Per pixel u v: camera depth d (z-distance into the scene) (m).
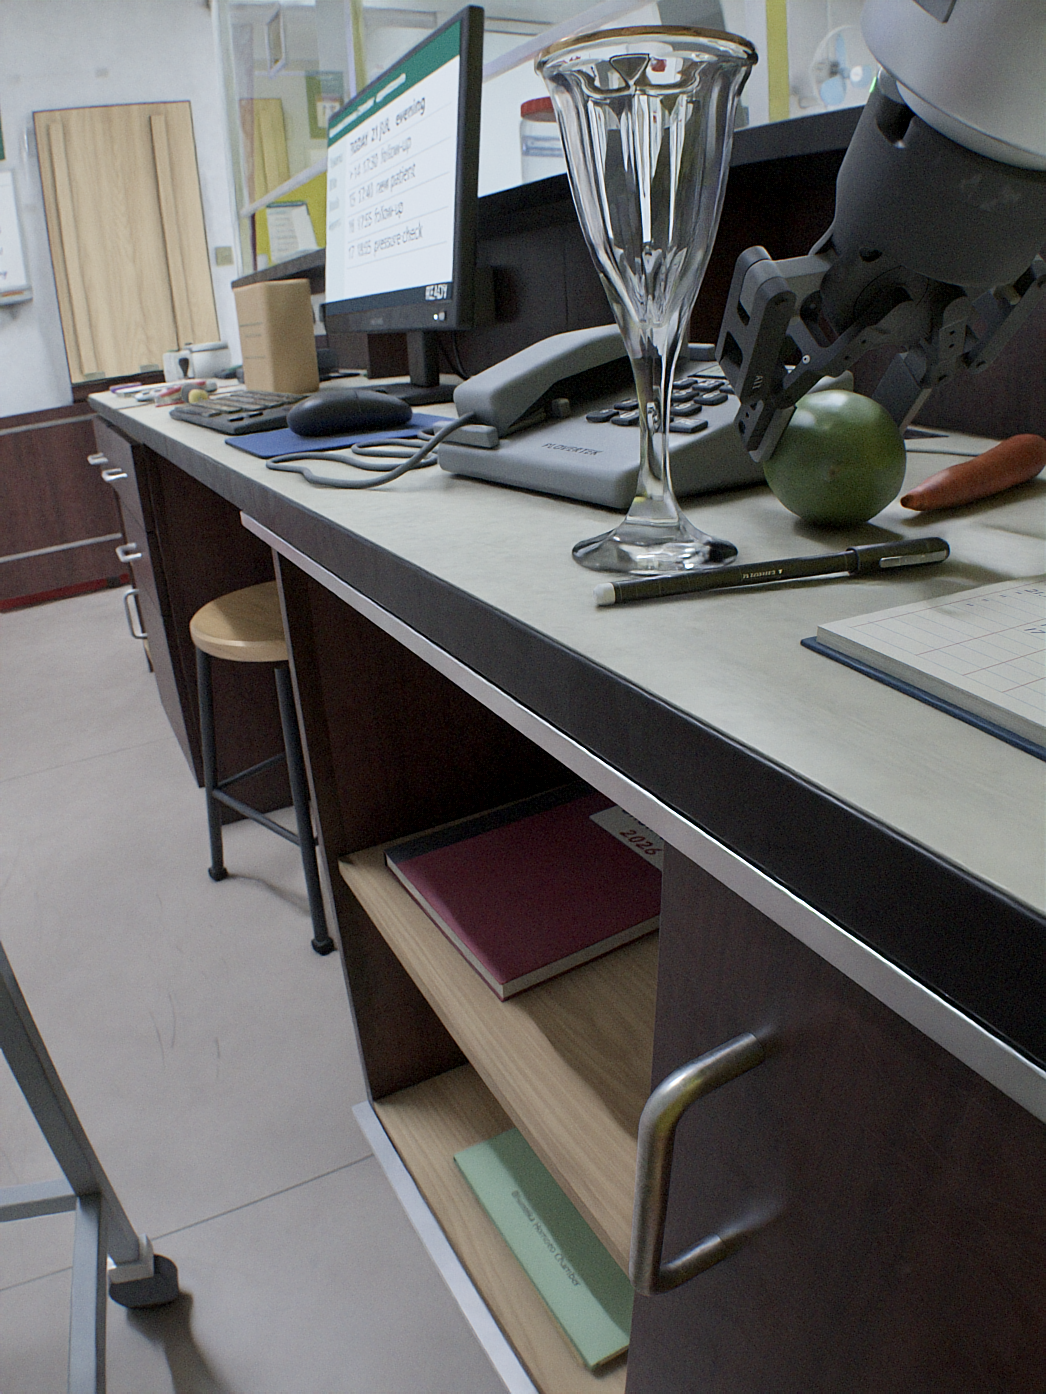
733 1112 0.251
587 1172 0.474
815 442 0.355
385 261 0.977
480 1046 0.570
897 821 0.172
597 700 0.260
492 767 0.830
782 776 0.196
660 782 0.241
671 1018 0.271
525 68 3.196
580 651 0.266
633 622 0.286
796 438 0.361
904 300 0.288
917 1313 0.191
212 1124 1.002
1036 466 0.454
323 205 5.829
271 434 0.805
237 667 1.543
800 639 0.265
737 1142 0.252
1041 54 0.179
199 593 1.465
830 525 0.382
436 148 0.810
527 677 0.297
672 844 0.243
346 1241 0.854
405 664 0.749
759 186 0.741
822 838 0.188
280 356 1.256
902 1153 0.188
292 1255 0.839
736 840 0.216
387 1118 0.891
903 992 0.175
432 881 0.713
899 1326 0.198
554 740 0.291
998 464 0.427
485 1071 0.552
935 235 0.249
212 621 1.248
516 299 1.218
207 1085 1.059
